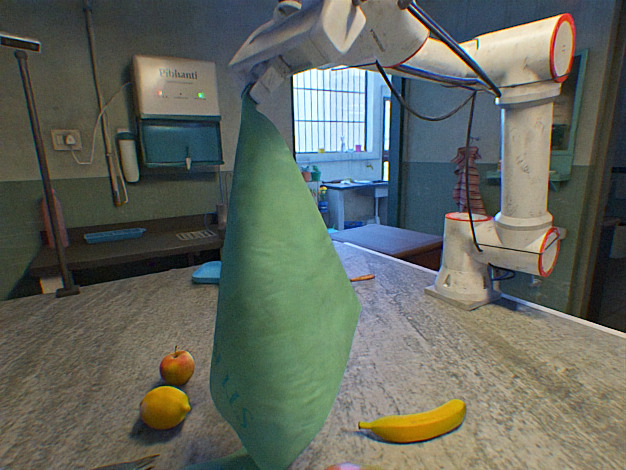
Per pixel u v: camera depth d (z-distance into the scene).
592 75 1.756
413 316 0.907
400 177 2.906
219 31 1.985
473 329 0.837
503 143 0.793
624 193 4.168
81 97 1.733
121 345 0.803
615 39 1.709
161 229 2.008
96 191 1.838
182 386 0.658
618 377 0.656
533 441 0.519
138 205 1.948
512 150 0.773
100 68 1.748
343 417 0.572
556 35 0.651
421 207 2.805
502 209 0.850
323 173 5.526
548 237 0.808
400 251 1.859
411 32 0.490
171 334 0.846
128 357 0.756
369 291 1.072
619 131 4.233
